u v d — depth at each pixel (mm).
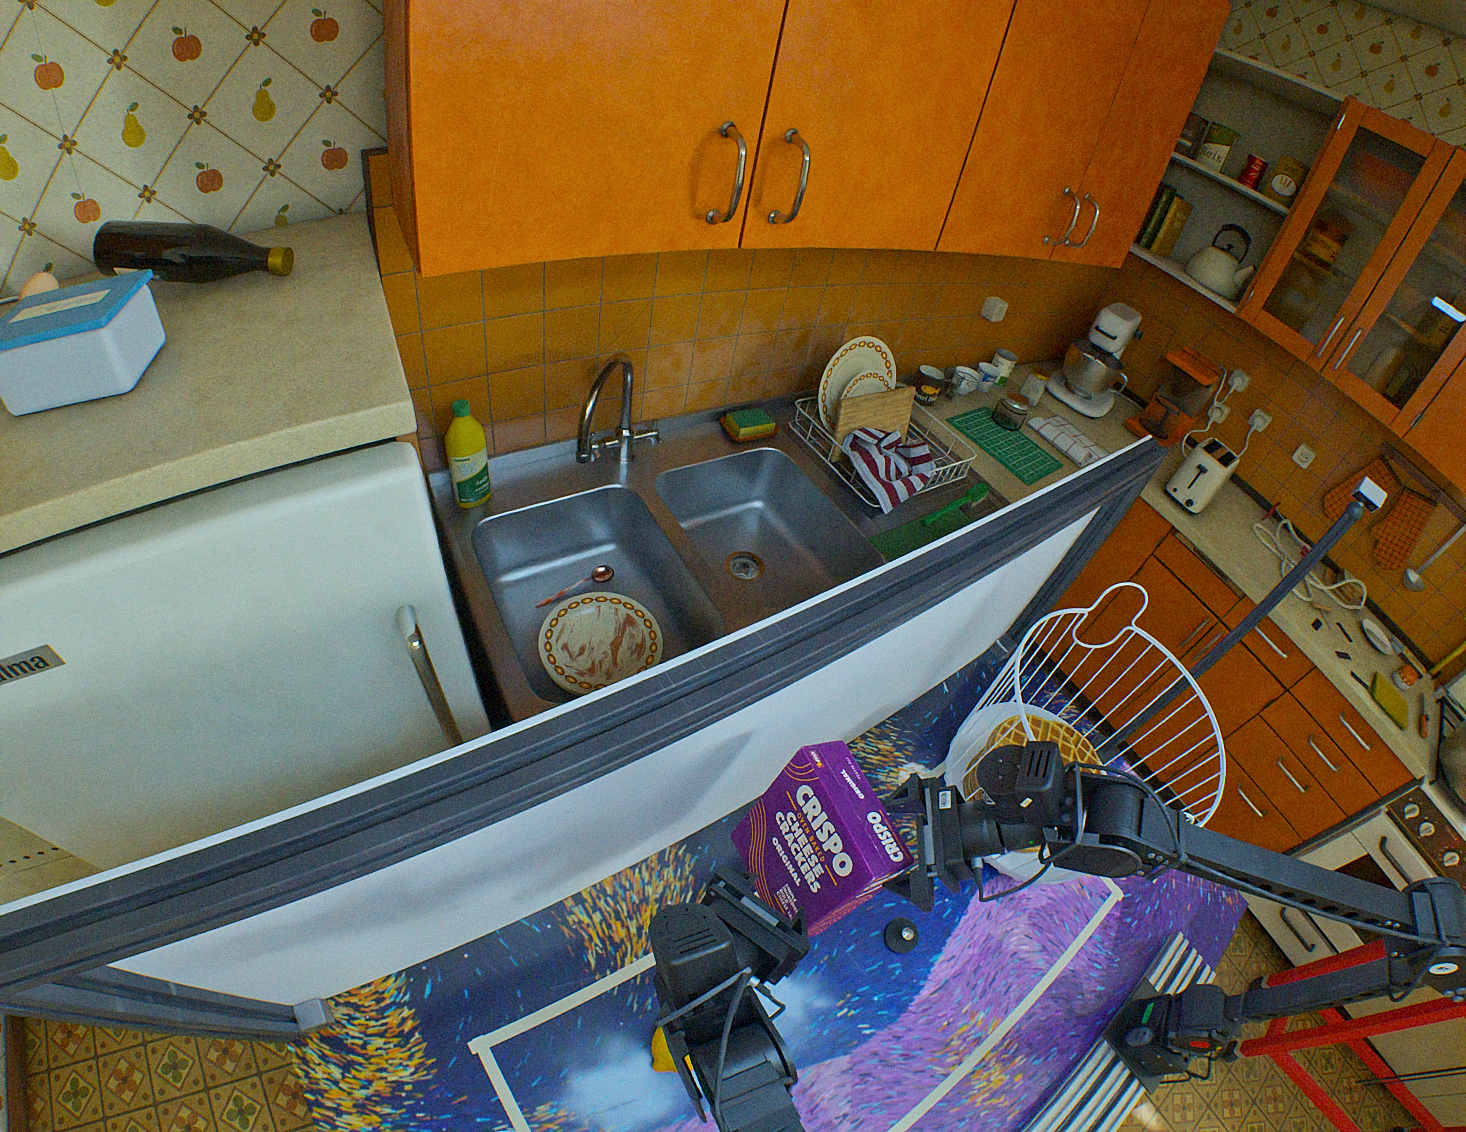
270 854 287
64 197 452
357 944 502
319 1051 535
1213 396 1769
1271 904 1356
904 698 1042
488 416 1081
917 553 567
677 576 1109
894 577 539
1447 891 297
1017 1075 640
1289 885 358
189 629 385
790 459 1347
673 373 1253
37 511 274
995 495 1390
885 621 513
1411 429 1028
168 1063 805
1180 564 1560
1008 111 781
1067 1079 625
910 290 1453
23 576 278
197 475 343
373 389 415
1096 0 680
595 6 449
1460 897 287
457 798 337
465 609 1052
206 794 509
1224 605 1456
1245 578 1369
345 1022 573
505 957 691
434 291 862
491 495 1110
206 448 341
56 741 352
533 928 729
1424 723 1040
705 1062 334
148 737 418
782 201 722
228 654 423
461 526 1042
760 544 1369
